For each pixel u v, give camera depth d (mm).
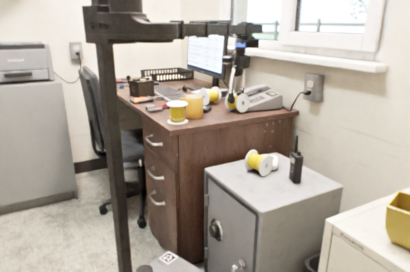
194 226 1542
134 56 2565
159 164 1561
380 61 1268
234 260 1307
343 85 1400
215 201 1371
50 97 1951
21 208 2101
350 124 1401
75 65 2377
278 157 1531
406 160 1212
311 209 1211
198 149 1424
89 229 1914
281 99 1625
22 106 1893
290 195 1193
